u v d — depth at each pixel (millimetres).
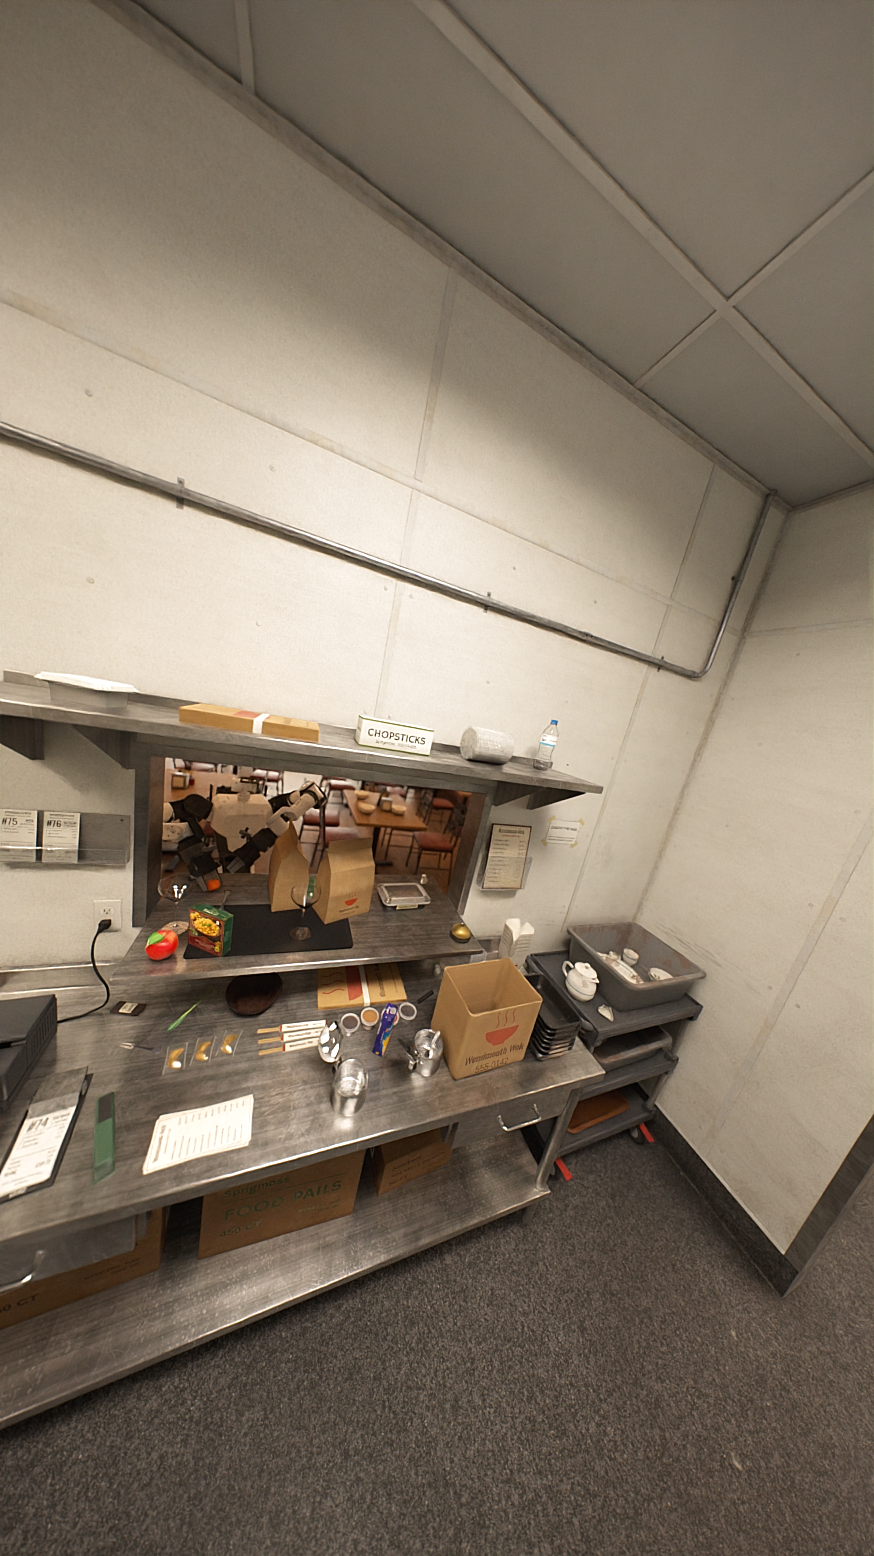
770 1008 1451
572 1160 1626
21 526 811
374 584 1092
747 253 824
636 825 1813
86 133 695
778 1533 911
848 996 1262
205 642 988
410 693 1225
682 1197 1572
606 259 882
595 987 1489
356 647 1124
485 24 616
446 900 1635
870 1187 1770
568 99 672
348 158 803
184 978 979
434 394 1005
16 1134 746
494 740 1159
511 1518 865
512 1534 849
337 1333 1066
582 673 1442
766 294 887
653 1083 1842
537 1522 867
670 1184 1611
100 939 1109
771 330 956
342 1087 965
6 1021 836
